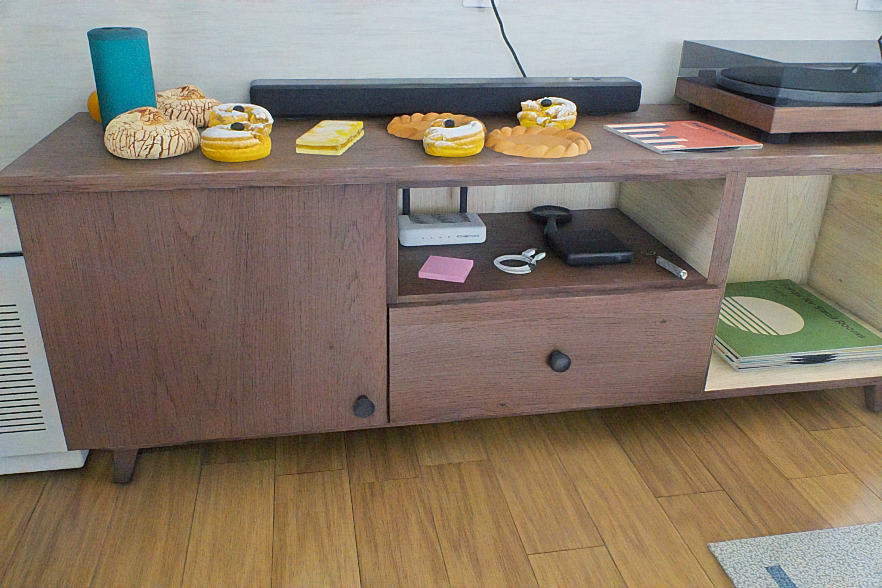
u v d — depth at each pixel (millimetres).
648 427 1443
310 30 1364
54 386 1095
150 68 1139
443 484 1276
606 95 1377
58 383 1094
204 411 1156
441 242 1350
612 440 1402
